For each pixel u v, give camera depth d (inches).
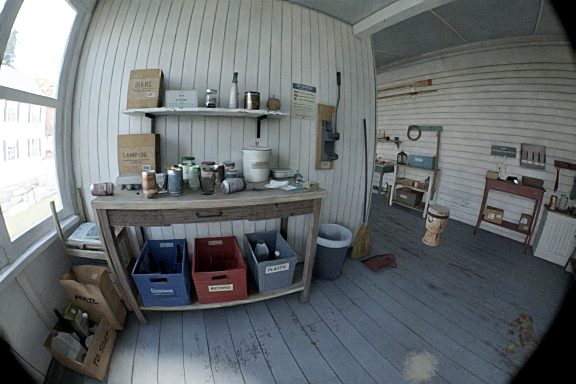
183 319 33.91
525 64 28.02
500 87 49.17
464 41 56.24
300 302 43.94
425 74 100.24
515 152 45.03
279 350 28.27
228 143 49.66
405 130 125.36
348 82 61.02
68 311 15.58
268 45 49.39
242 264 39.31
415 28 54.22
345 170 65.07
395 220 96.42
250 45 47.63
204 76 44.80
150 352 21.46
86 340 14.65
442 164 96.02
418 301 35.66
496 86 51.70
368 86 64.80
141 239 41.76
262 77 50.30
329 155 60.46
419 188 101.95
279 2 48.12
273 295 40.21
